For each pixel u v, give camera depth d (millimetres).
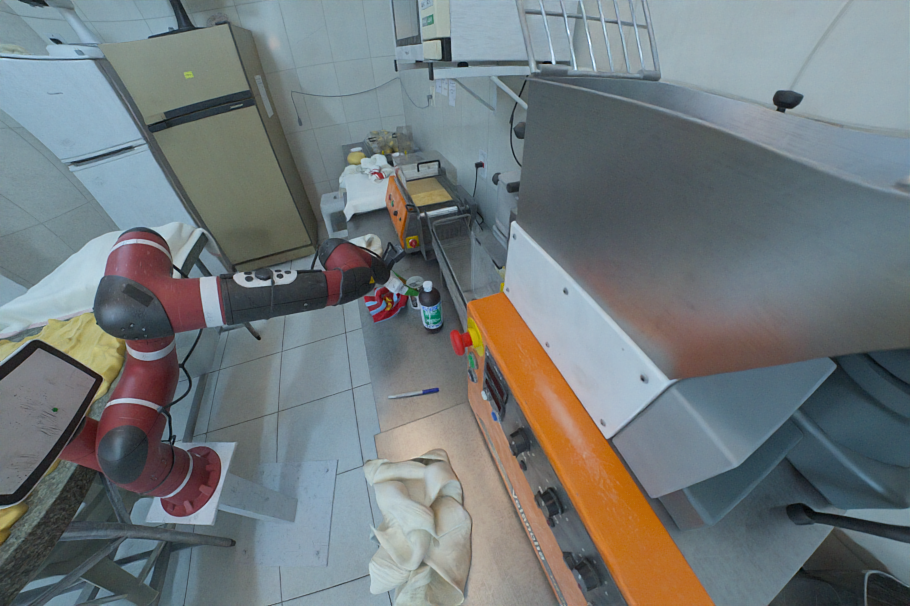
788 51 278
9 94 1105
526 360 336
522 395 305
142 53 1176
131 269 352
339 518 1135
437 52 515
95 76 1169
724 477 194
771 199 99
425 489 492
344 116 2433
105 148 1377
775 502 208
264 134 1742
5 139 1267
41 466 362
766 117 193
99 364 706
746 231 113
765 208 102
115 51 1127
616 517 218
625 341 210
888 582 273
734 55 334
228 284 427
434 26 485
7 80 1081
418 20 556
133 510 1067
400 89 2452
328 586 951
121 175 1508
